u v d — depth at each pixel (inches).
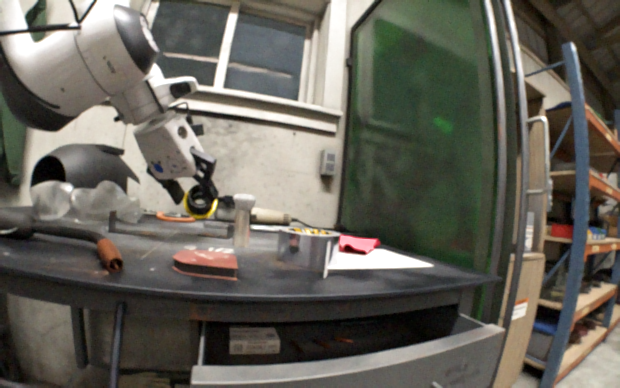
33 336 28.76
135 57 8.74
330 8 43.41
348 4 45.08
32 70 6.82
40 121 7.91
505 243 16.80
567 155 68.14
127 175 29.19
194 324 11.01
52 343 29.81
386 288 11.31
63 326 30.66
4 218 9.11
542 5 73.09
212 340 13.39
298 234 14.54
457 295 13.87
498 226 16.13
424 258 19.83
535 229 40.88
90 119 32.51
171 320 36.09
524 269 35.83
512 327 35.45
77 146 23.03
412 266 16.36
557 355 35.30
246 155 39.67
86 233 10.78
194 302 9.69
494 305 16.75
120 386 25.21
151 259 11.67
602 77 98.64
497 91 16.51
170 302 9.41
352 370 7.62
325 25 44.66
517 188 45.75
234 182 39.16
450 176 21.58
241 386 6.51
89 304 8.40
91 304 8.42
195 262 10.57
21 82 5.98
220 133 38.49
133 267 9.94
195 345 10.99
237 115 38.87
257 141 40.15
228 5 42.84
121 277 8.51
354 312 11.75
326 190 43.45
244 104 38.86
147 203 35.36
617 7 70.16
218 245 17.80
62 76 7.46
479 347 9.52
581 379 36.26
